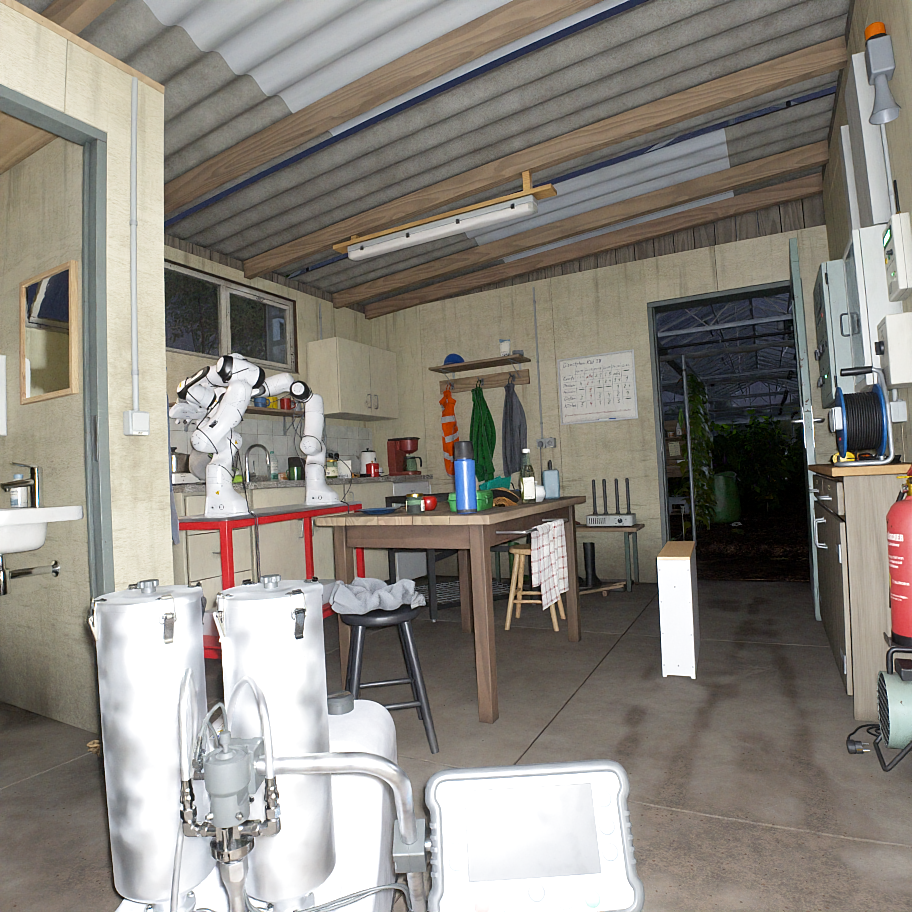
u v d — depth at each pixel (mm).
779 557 5118
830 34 2516
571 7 2098
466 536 2113
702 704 2101
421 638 3209
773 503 8425
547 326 4771
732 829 1351
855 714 1865
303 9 2156
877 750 1632
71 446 2137
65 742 2000
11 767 1808
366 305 5529
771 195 3940
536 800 799
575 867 762
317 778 854
